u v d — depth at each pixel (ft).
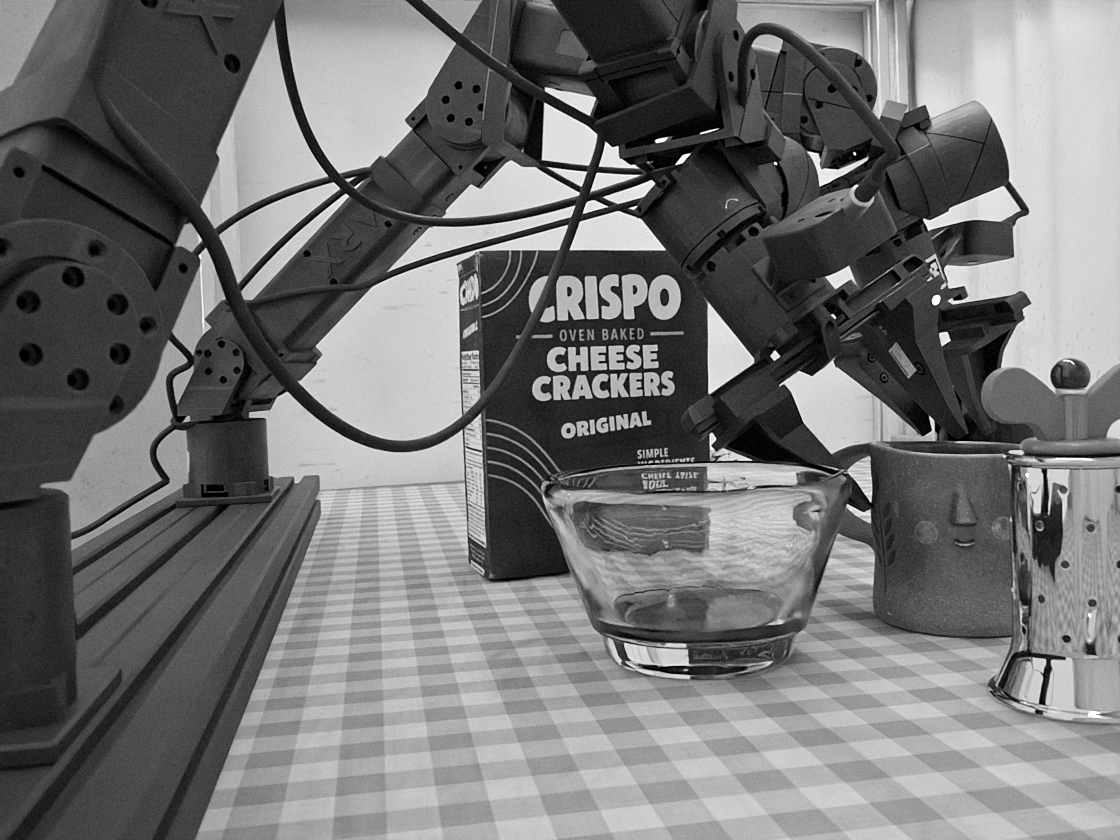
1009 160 3.773
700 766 1.134
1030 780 1.066
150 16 0.994
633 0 1.631
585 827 0.993
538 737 1.242
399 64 4.163
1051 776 1.074
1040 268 3.602
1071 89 3.392
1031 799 1.020
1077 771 1.085
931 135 2.260
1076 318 3.408
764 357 1.802
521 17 2.428
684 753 1.174
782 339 1.733
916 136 2.263
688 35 1.725
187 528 2.201
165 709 0.979
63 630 0.931
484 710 1.349
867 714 1.282
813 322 1.763
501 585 2.138
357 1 4.120
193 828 0.977
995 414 1.279
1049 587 1.262
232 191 3.867
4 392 0.848
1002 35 3.774
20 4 8.381
